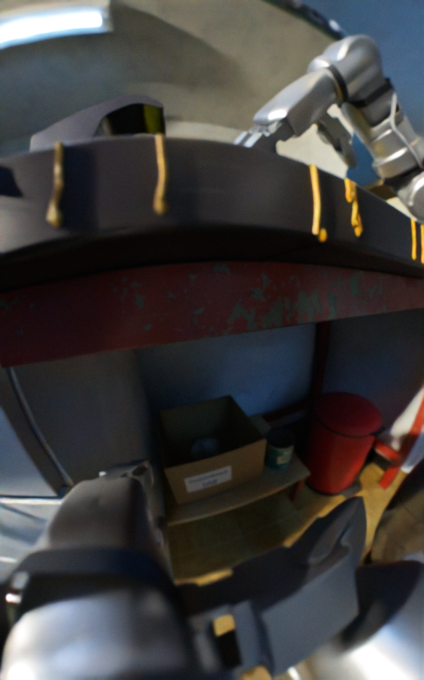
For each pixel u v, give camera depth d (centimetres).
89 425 18.7
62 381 15.1
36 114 25.9
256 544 43.6
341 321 80.4
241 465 48.1
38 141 5.9
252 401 92.4
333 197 5.9
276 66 24.0
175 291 10.0
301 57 20.0
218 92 34.2
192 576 34.5
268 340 86.3
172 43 17.7
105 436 22.4
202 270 10.1
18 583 10.9
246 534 47.7
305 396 103.9
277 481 50.5
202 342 77.4
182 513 42.3
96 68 19.8
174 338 10.6
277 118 10.9
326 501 53.9
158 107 6.8
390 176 13.5
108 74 22.6
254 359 86.5
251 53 20.9
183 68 25.2
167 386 77.7
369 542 33.7
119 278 9.0
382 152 12.0
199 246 6.7
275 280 11.5
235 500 45.9
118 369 36.8
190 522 53.7
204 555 41.3
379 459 60.8
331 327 87.4
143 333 10.1
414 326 46.4
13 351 7.9
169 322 10.3
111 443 23.8
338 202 6.1
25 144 32.4
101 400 24.3
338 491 54.1
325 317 13.5
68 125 6.1
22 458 8.3
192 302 10.4
